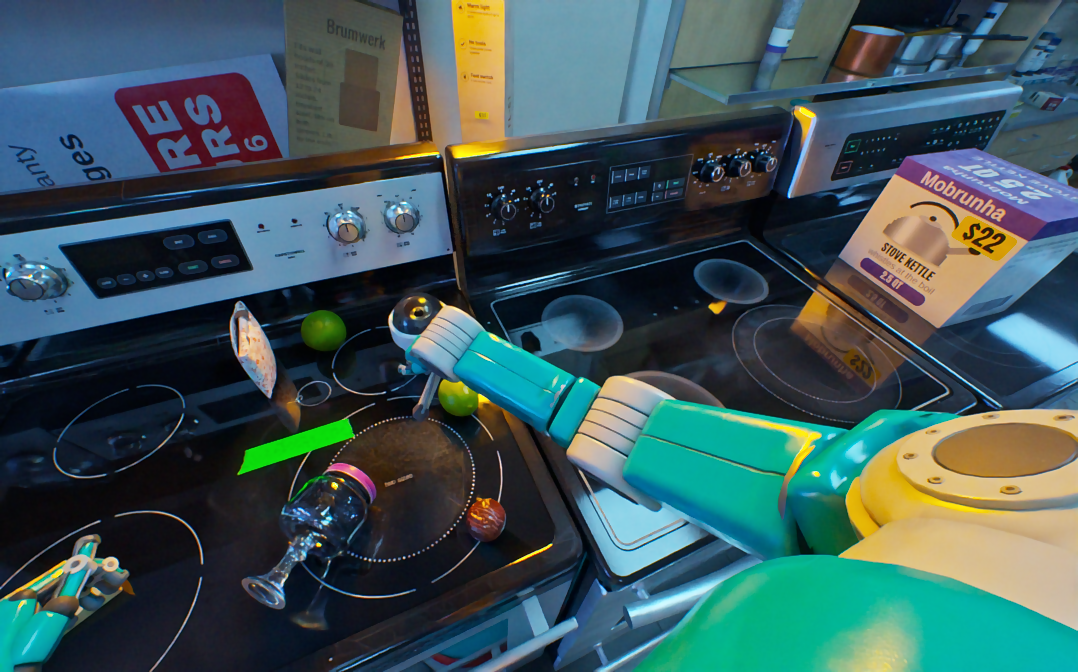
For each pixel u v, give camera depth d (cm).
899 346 81.1
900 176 86.3
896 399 72.3
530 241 80.8
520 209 76.1
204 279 66.1
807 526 16.2
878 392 73.2
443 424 65.3
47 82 97.1
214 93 107.9
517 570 51.3
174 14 97.8
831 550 15.9
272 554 51.7
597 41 139.5
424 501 56.9
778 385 73.4
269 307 76.3
